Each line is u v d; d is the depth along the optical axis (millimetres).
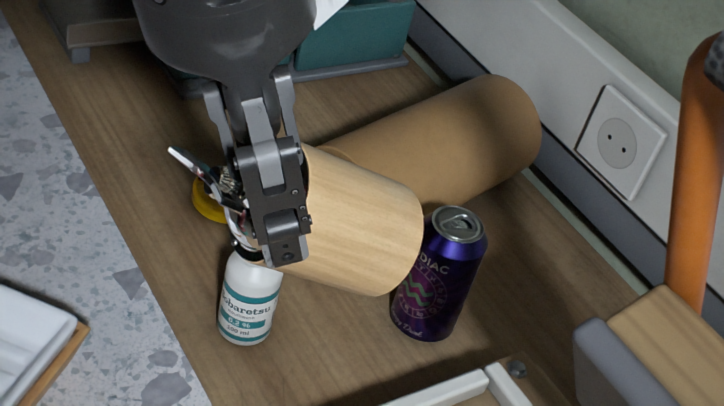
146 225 868
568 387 830
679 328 497
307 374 779
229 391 750
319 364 790
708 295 902
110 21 998
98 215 863
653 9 931
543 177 1113
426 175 860
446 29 1136
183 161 480
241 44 370
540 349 858
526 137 961
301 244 461
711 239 470
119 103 994
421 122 889
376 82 1131
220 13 357
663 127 888
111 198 885
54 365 688
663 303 507
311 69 1107
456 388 713
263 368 774
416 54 1279
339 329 824
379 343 821
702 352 487
